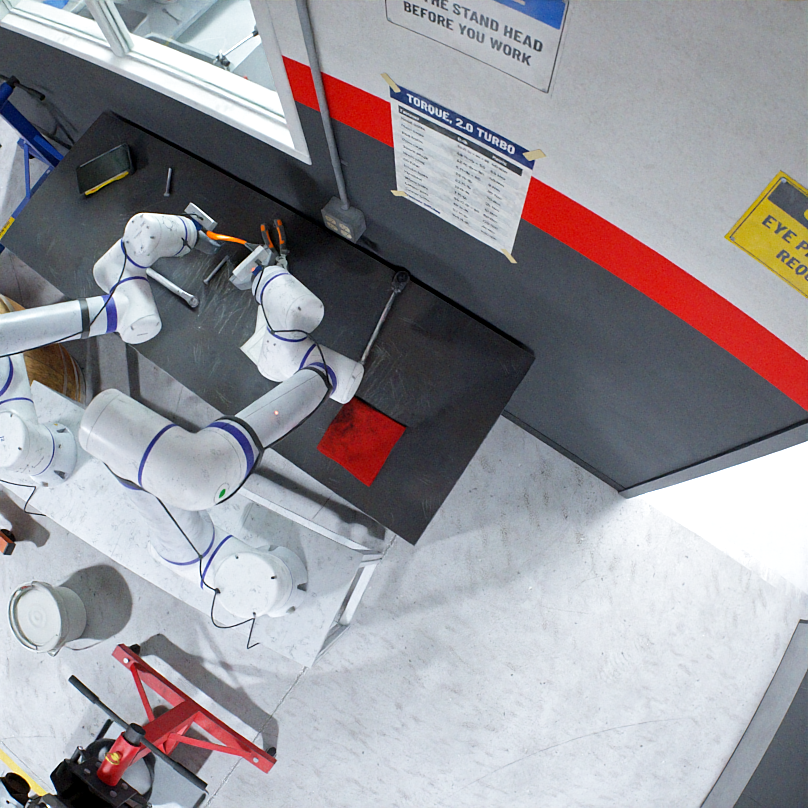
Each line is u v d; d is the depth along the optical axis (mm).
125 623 2603
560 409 2220
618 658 2527
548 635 2560
